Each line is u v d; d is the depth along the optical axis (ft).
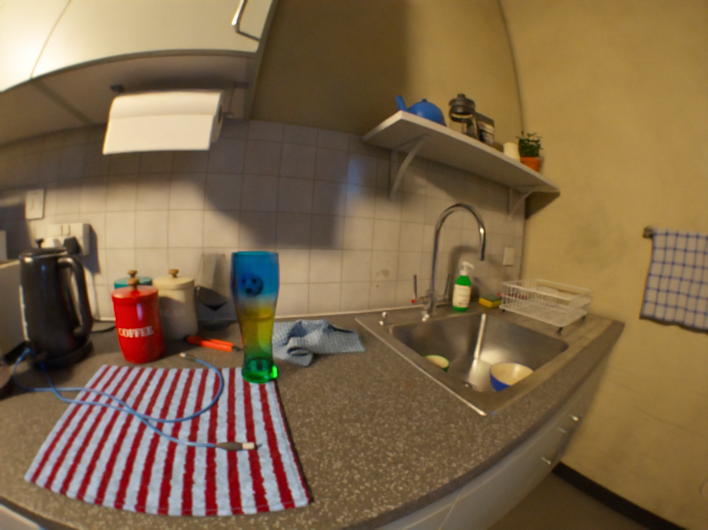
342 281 2.568
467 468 0.728
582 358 1.497
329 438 0.912
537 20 2.596
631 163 2.008
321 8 1.965
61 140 1.119
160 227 1.778
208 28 0.865
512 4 2.897
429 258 2.991
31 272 0.673
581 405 2.039
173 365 1.250
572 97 2.610
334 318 2.458
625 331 2.209
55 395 0.585
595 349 1.615
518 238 3.778
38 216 1.108
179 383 1.078
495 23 3.127
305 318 2.395
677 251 1.425
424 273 2.991
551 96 2.957
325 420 1.027
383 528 0.778
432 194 2.881
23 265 0.634
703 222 1.112
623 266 2.296
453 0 2.660
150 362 1.210
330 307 2.555
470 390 1.265
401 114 1.772
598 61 1.948
